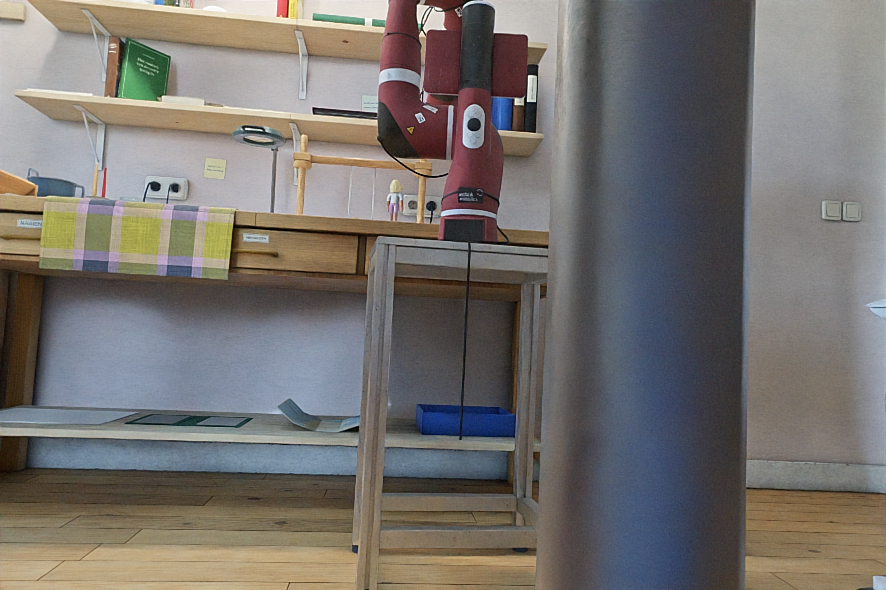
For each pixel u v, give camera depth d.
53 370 2.408
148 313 2.453
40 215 1.772
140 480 2.247
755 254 2.704
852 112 2.786
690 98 0.065
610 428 0.064
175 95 2.515
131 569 1.441
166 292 2.465
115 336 2.437
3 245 1.758
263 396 2.475
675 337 0.063
